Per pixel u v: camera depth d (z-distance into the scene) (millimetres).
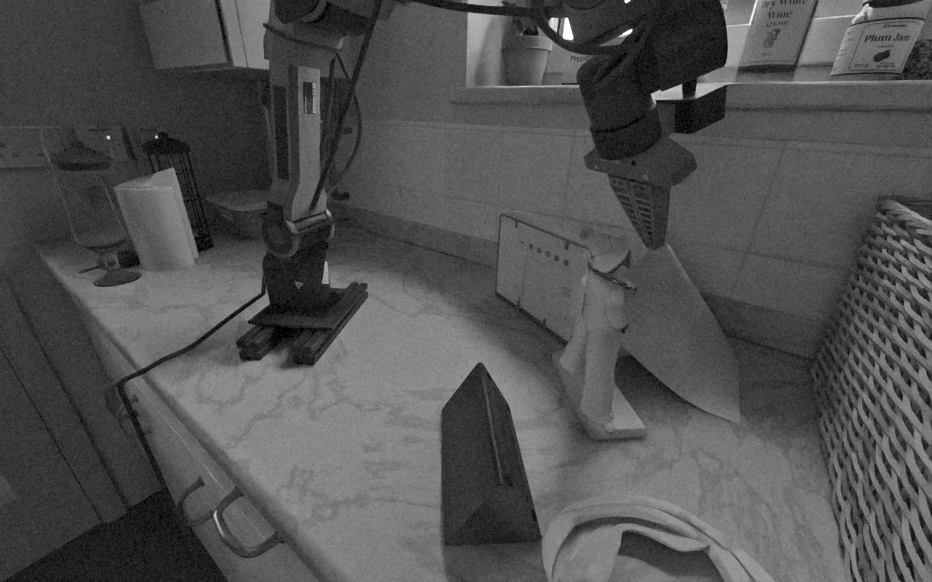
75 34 874
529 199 755
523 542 304
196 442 568
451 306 675
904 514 238
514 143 736
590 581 261
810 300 542
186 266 795
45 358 968
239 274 773
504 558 292
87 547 1121
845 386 380
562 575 267
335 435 398
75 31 873
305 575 427
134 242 758
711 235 589
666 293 455
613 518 312
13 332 911
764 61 524
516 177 757
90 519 1156
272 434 396
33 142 845
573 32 312
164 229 751
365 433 402
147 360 504
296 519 315
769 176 525
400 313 645
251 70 790
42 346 968
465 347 557
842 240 502
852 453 326
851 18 543
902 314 308
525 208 767
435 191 895
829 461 375
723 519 327
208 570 1076
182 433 619
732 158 543
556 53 793
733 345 586
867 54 470
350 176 1063
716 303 605
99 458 1121
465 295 718
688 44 286
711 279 609
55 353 991
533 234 580
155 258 767
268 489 339
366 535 305
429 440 396
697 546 290
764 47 520
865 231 486
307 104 453
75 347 1020
